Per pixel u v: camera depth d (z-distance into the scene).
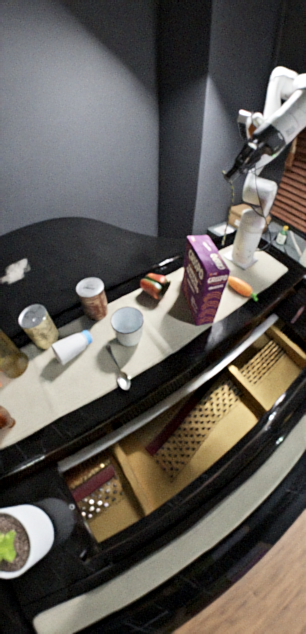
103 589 0.261
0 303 0.756
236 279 0.710
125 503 0.444
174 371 0.552
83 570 0.287
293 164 1.093
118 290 0.747
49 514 0.366
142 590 0.261
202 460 0.523
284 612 0.522
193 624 0.550
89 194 1.322
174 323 0.650
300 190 1.133
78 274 0.844
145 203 1.624
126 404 0.498
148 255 0.910
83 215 1.402
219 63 0.718
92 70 0.791
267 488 0.386
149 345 0.604
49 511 0.370
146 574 0.285
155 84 0.996
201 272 0.518
